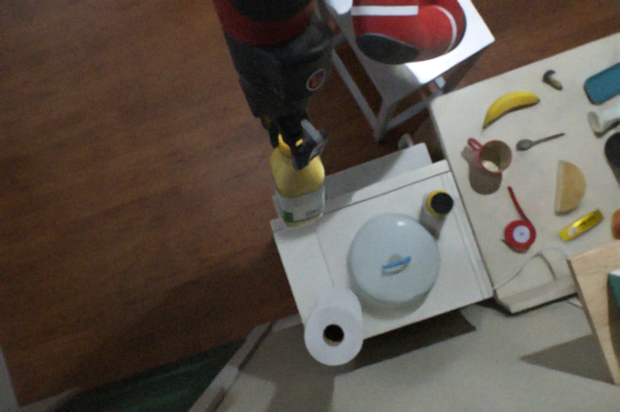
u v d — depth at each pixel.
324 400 1.086
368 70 1.405
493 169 1.282
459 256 1.089
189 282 2.241
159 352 2.239
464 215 1.092
